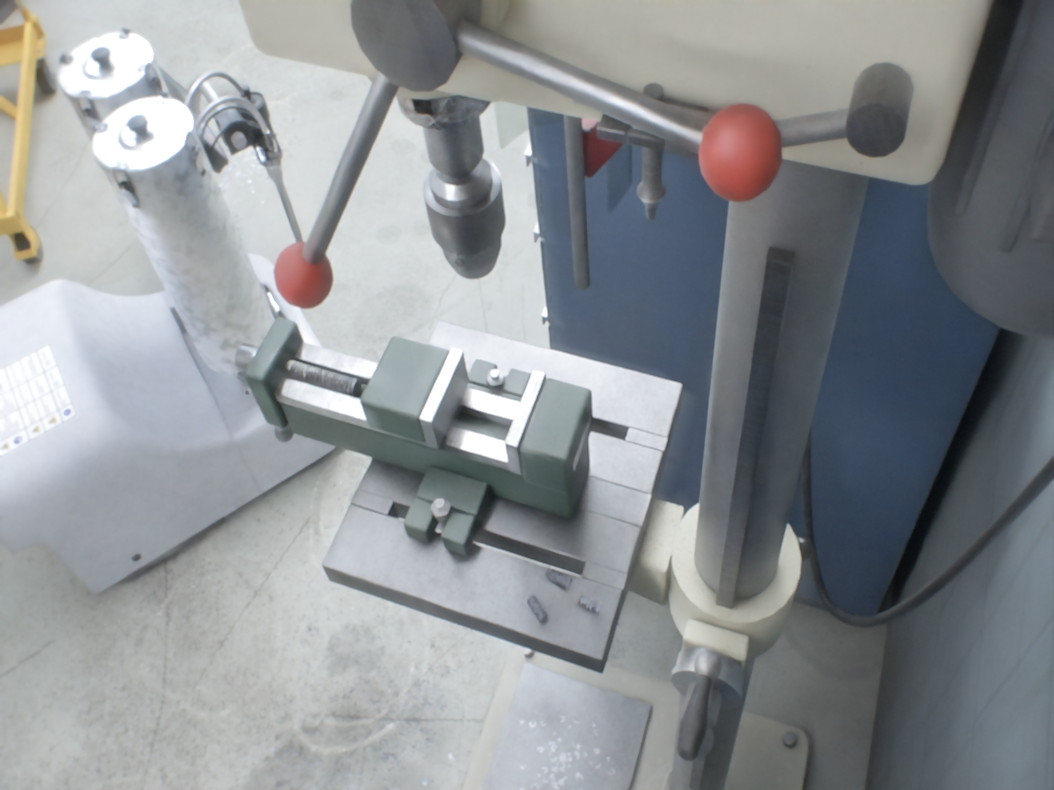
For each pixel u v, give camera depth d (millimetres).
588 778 1579
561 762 1595
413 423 842
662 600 938
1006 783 828
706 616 871
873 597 1649
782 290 558
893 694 1525
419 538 880
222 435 1810
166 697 1754
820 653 1737
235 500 1909
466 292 2242
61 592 1878
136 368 1829
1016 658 880
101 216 2439
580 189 715
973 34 388
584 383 972
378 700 1732
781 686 1709
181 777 1675
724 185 368
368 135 464
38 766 1698
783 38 414
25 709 1755
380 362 870
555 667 1690
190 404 1838
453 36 410
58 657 1806
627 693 1659
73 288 1861
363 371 914
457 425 890
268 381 893
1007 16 417
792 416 670
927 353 1189
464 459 874
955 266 507
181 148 1444
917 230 1059
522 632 834
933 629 1309
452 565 871
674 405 952
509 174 2447
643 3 424
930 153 432
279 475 1940
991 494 1132
